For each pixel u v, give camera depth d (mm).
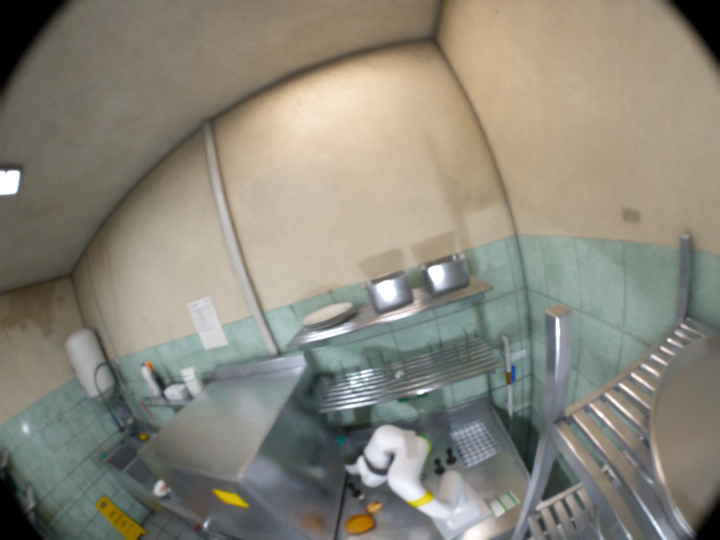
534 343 969
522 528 285
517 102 534
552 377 208
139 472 986
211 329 1117
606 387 206
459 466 808
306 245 996
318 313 948
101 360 1211
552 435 212
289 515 474
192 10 249
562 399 206
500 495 580
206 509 497
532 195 698
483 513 528
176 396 1034
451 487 506
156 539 704
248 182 959
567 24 172
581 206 470
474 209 914
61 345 951
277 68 749
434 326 1021
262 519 444
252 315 1080
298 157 924
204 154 941
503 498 552
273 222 987
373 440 593
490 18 367
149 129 671
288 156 926
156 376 1083
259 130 906
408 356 1058
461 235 940
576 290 590
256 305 1039
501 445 820
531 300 929
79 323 1263
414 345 1045
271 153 927
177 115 715
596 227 434
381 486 830
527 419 1095
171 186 984
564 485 623
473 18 429
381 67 810
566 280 637
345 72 826
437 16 580
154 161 923
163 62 387
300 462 670
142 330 1195
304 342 777
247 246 1016
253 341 1107
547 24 221
